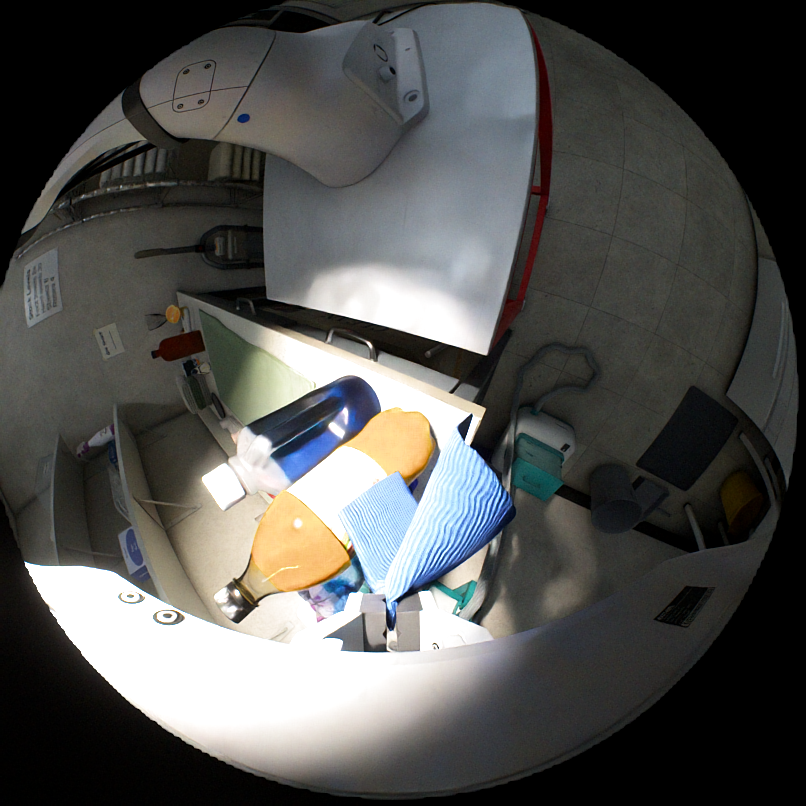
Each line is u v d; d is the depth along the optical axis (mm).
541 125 232
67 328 439
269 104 77
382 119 123
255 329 464
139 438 891
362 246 217
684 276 444
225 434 1033
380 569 95
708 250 319
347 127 122
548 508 928
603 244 608
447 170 145
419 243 185
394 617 62
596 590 564
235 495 182
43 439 367
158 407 988
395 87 111
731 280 276
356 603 65
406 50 84
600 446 882
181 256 826
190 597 392
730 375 393
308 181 217
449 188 151
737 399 334
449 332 204
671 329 551
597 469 910
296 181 225
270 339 439
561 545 759
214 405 1016
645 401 701
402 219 183
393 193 176
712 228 256
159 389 969
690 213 310
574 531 814
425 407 283
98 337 602
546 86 127
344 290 253
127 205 472
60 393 462
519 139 106
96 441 582
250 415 701
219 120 71
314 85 77
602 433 860
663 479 706
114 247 519
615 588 549
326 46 53
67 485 389
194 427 1065
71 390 520
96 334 589
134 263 640
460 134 124
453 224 163
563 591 589
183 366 870
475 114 109
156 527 519
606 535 777
